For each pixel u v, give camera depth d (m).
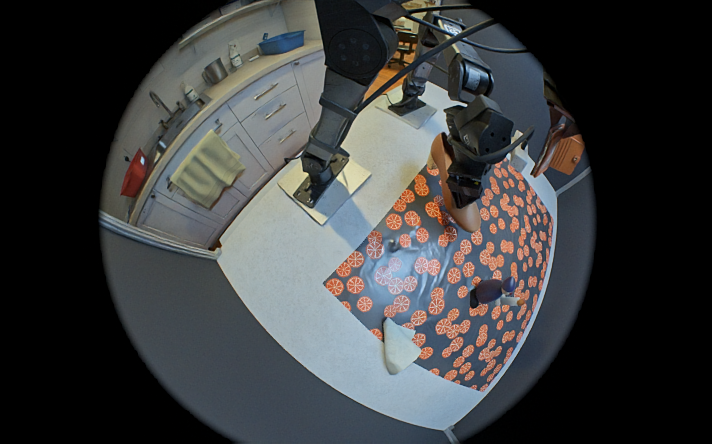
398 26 1.369
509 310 0.313
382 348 0.333
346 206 0.452
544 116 0.260
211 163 0.680
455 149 0.242
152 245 0.188
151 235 0.186
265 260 0.419
